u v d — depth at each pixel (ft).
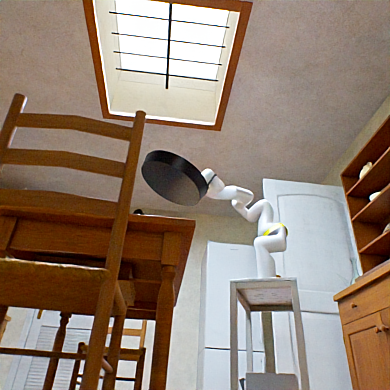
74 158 2.902
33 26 8.043
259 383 4.548
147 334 12.466
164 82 11.302
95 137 11.341
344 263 9.060
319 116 9.956
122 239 2.689
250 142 11.105
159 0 7.294
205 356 10.377
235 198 6.582
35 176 13.585
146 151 11.819
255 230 15.247
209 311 11.112
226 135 10.885
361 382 6.488
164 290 3.674
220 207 14.844
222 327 10.882
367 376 6.324
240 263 12.122
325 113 9.843
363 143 10.163
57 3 7.538
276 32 7.819
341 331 8.089
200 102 10.955
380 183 8.676
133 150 3.032
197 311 13.086
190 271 13.919
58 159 2.868
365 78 8.743
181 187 5.231
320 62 8.421
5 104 10.279
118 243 2.654
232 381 4.425
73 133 11.232
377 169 8.193
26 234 3.909
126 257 3.882
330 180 12.070
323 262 9.015
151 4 10.214
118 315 3.441
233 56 8.353
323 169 12.107
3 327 11.914
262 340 10.601
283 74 8.785
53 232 3.954
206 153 11.721
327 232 9.524
